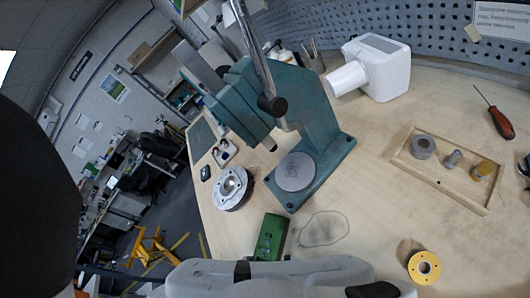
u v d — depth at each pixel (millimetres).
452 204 142
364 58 278
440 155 181
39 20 699
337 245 223
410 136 233
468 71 193
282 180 335
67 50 1463
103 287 1453
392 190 218
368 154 281
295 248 260
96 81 1938
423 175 183
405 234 169
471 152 143
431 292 101
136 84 2303
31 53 847
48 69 1300
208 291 89
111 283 1584
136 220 2584
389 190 221
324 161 314
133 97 2361
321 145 306
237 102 173
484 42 122
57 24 968
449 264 105
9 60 592
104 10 1557
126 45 1968
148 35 2071
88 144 2211
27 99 1157
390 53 232
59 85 1611
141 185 2414
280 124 177
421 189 186
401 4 218
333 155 309
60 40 1193
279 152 435
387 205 210
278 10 525
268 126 209
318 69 518
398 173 225
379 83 278
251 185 422
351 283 81
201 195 527
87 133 2142
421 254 129
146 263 1078
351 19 349
